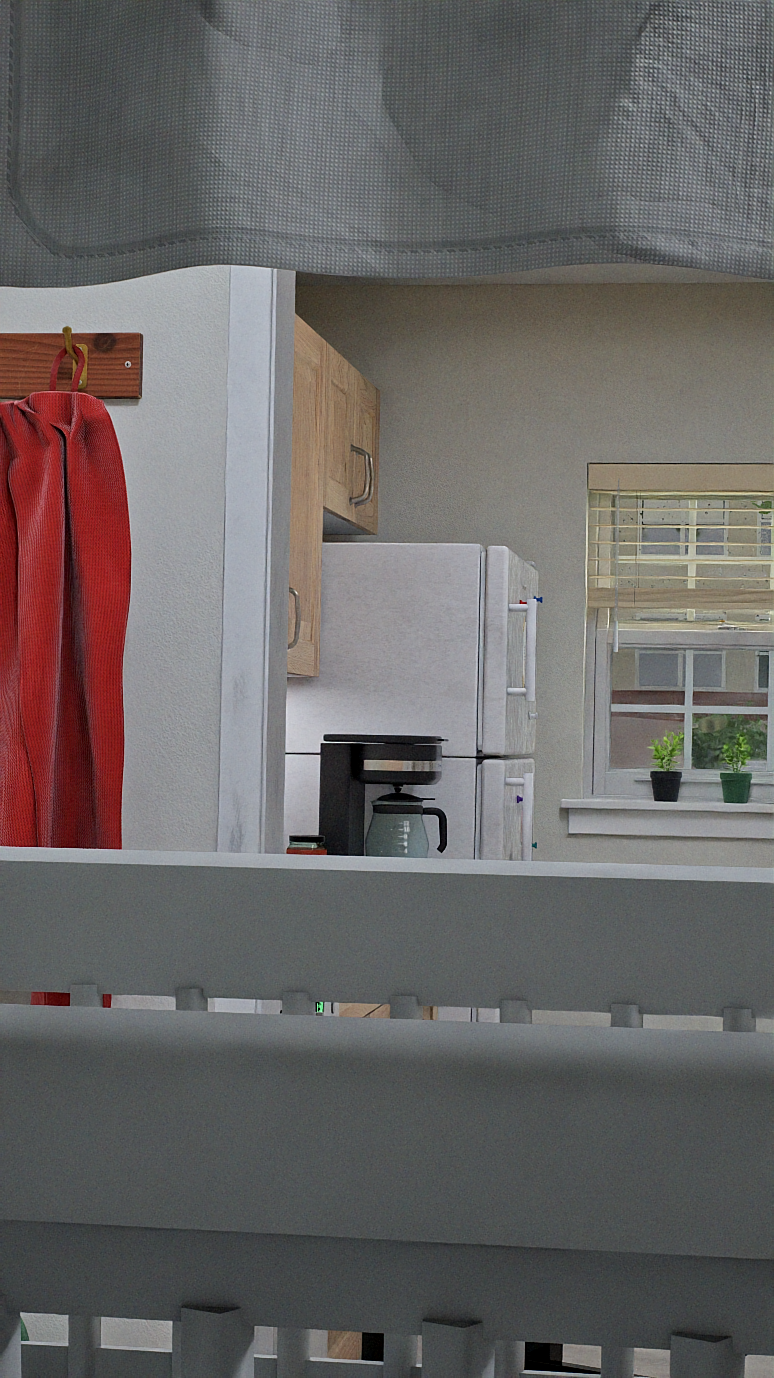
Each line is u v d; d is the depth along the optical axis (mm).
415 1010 598
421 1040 258
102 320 3065
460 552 5577
